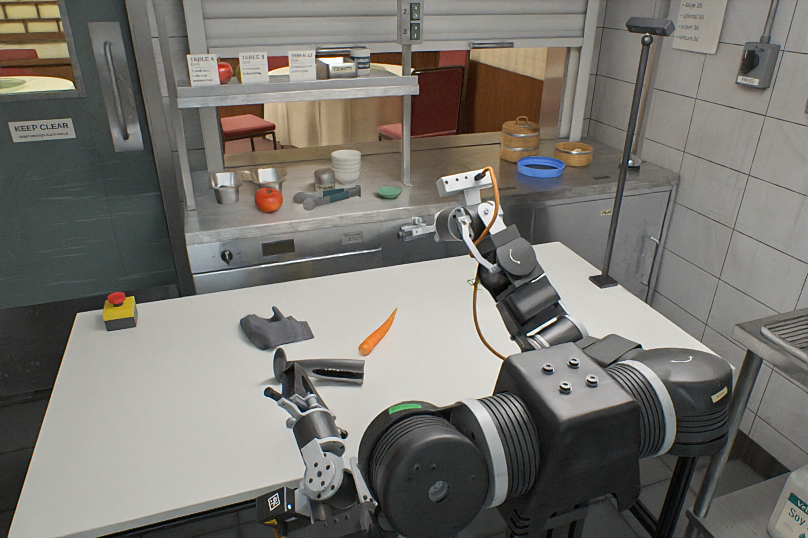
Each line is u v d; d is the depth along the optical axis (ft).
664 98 7.310
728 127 6.467
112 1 6.272
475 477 1.662
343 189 6.271
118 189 7.139
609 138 8.432
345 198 6.189
